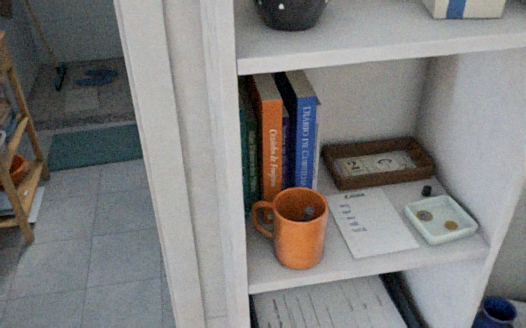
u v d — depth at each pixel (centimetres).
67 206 257.6
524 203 117.1
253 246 78.0
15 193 220.9
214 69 58.8
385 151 97.0
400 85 90.8
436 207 83.9
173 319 200.4
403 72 89.3
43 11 373.2
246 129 74.7
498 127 70.9
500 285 134.8
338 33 56.2
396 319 106.0
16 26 345.8
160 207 96.8
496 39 55.1
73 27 383.9
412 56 54.5
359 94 90.3
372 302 109.7
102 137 308.1
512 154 68.6
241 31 57.2
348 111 92.0
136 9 74.2
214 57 56.3
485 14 58.5
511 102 67.4
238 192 61.2
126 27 75.5
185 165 93.6
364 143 95.2
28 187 250.1
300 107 70.0
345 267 74.1
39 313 204.0
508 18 58.9
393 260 75.1
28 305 207.3
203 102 86.6
